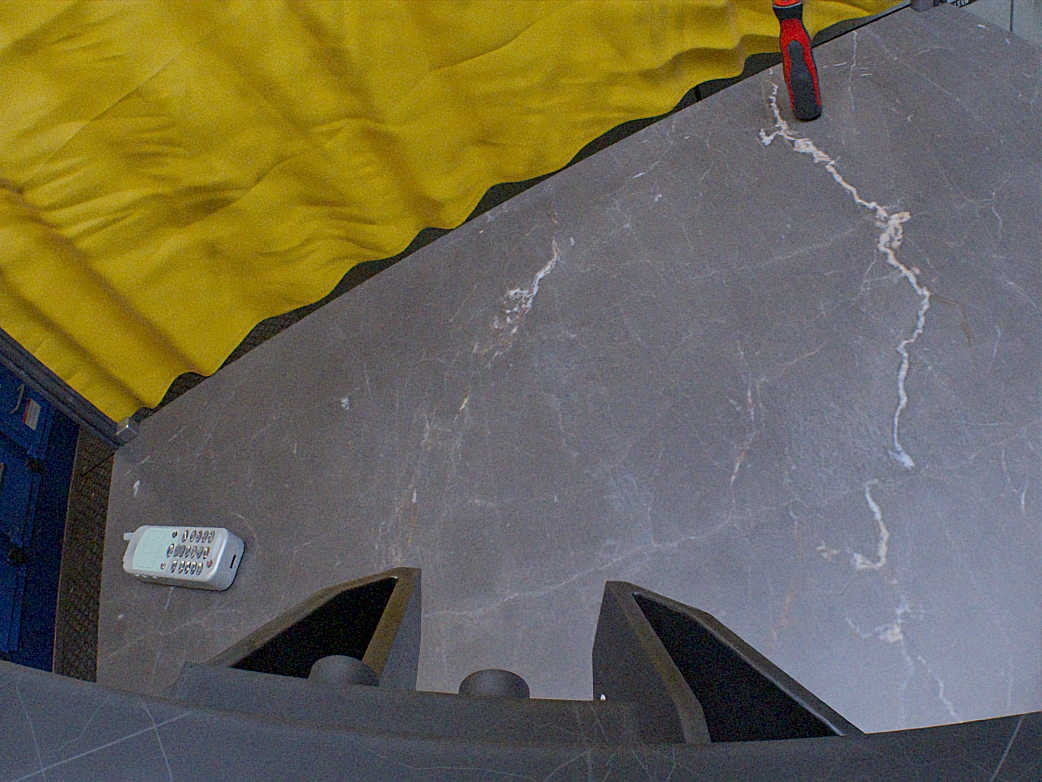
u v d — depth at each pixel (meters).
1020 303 0.394
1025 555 0.314
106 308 0.638
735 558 0.383
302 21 0.509
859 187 0.505
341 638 0.082
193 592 0.529
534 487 0.463
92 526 2.018
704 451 0.430
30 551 1.912
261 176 0.597
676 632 0.085
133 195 0.571
